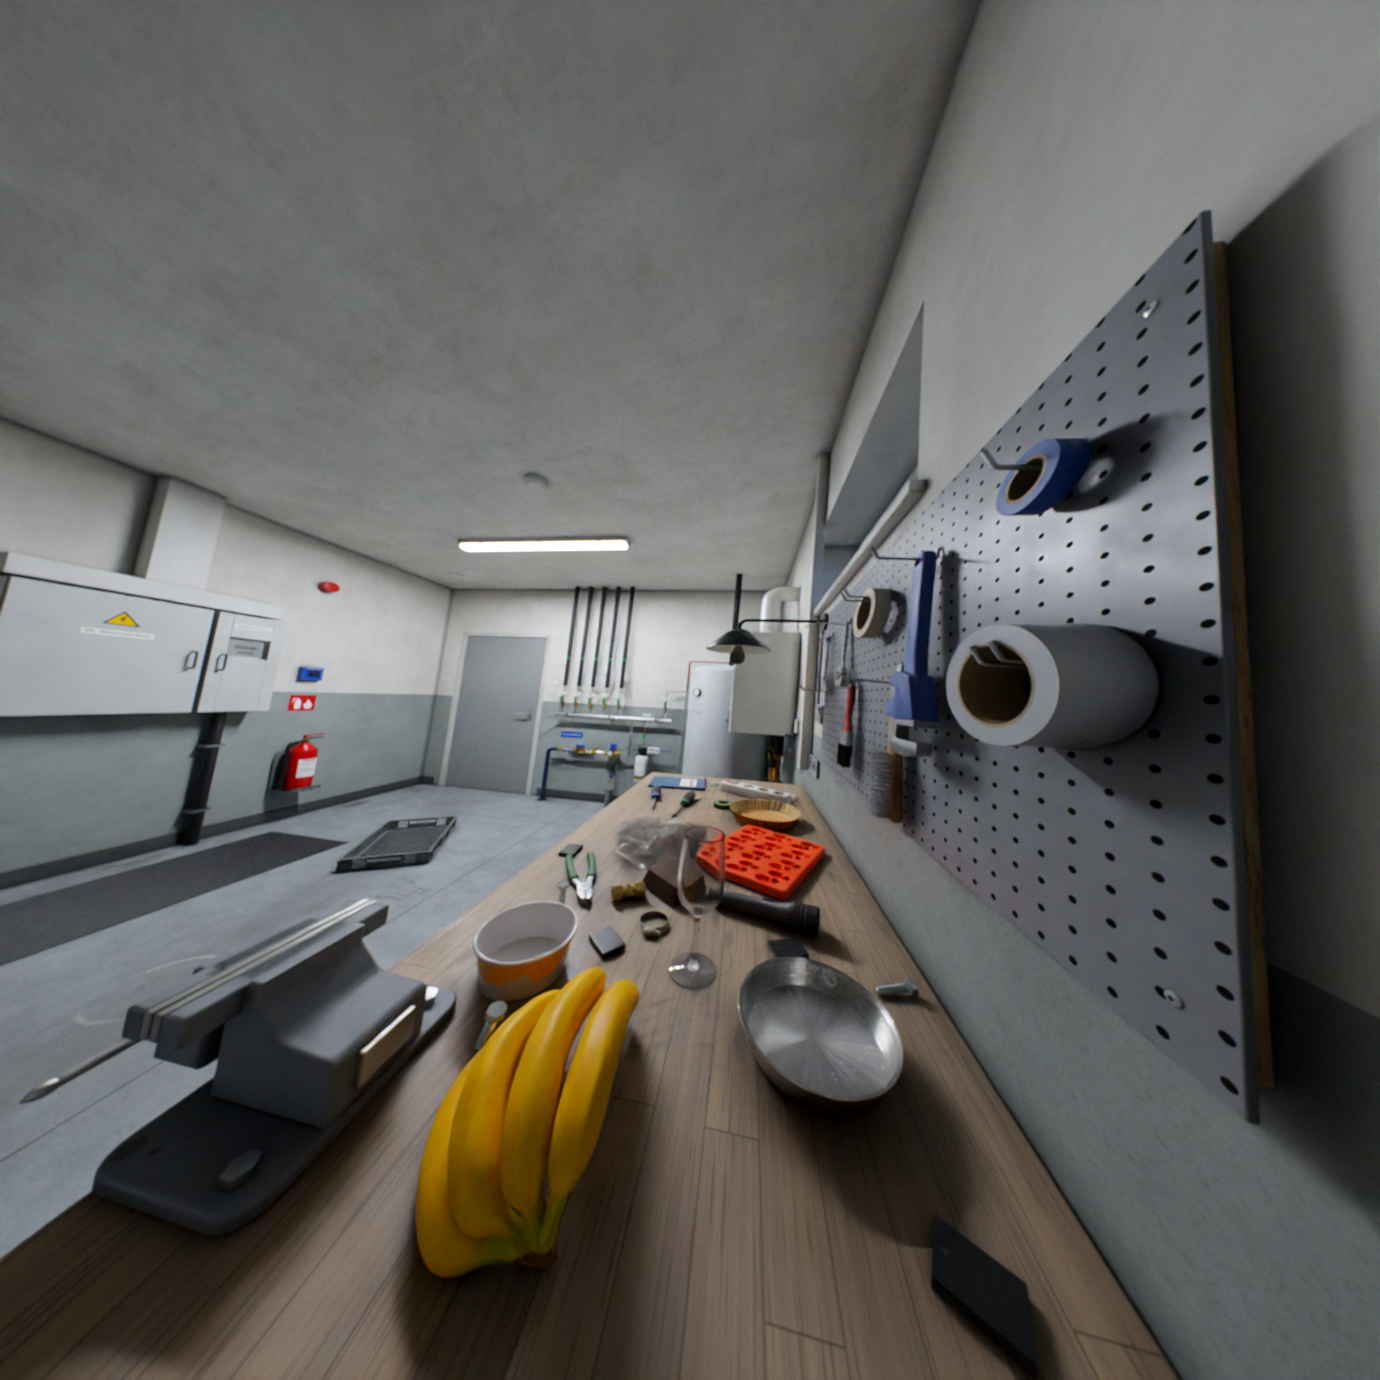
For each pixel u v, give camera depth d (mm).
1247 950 156
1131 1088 213
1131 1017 195
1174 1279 187
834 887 645
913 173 669
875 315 914
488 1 523
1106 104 285
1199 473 184
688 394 1183
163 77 606
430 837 2301
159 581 1840
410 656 3329
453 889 1738
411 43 561
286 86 608
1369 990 137
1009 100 415
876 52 547
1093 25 304
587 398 1221
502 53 565
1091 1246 223
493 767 3455
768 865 683
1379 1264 131
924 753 380
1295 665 162
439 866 1950
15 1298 184
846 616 873
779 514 1907
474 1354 176
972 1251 214
